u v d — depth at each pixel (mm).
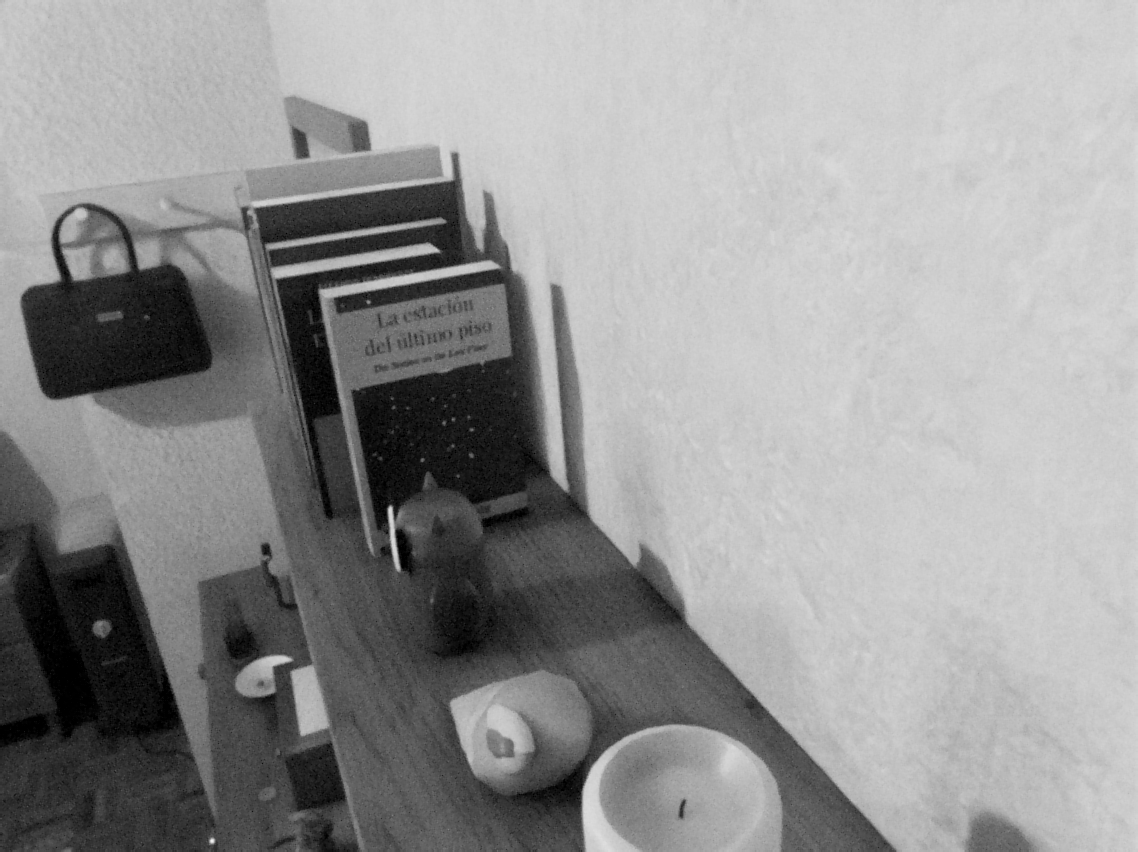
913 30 262
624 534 570
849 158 299
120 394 1805
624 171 455
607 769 271
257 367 1894
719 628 472
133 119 1645
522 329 670
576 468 627
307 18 1262
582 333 559
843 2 286
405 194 637
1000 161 244
